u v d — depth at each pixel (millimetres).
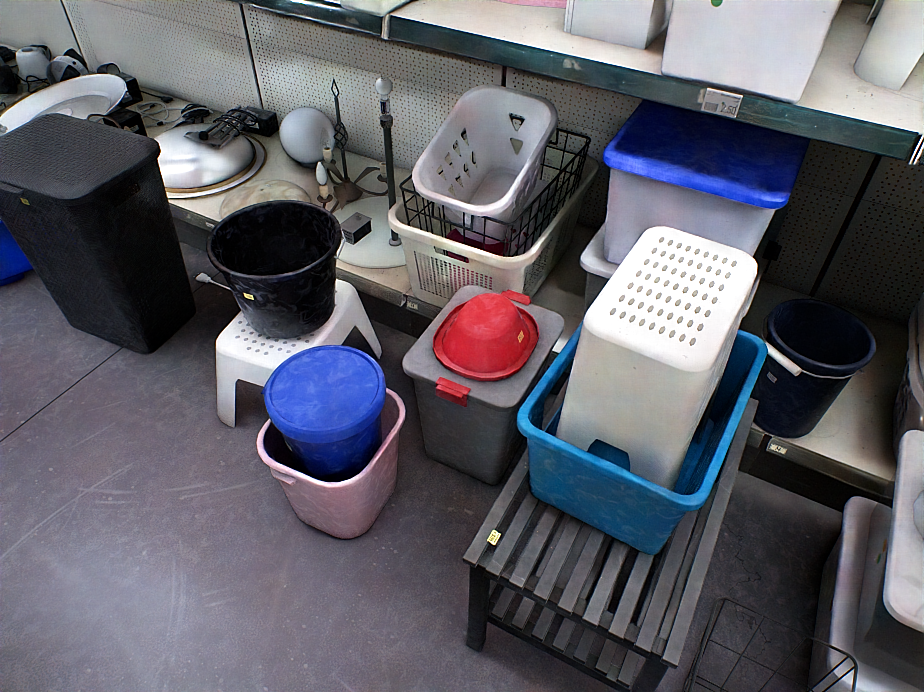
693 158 1356
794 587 1526
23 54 2819
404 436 1815
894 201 1685
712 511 1227
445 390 1450
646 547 1143
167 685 1370
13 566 1547
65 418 1849
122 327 1942
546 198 1747
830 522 1642
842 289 1986
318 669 1394
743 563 1565
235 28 2408
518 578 1134
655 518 1067
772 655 1420
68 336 2073
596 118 1941
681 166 1334
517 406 1446
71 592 1505
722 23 1103
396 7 1422
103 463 1747
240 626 1455
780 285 1976
